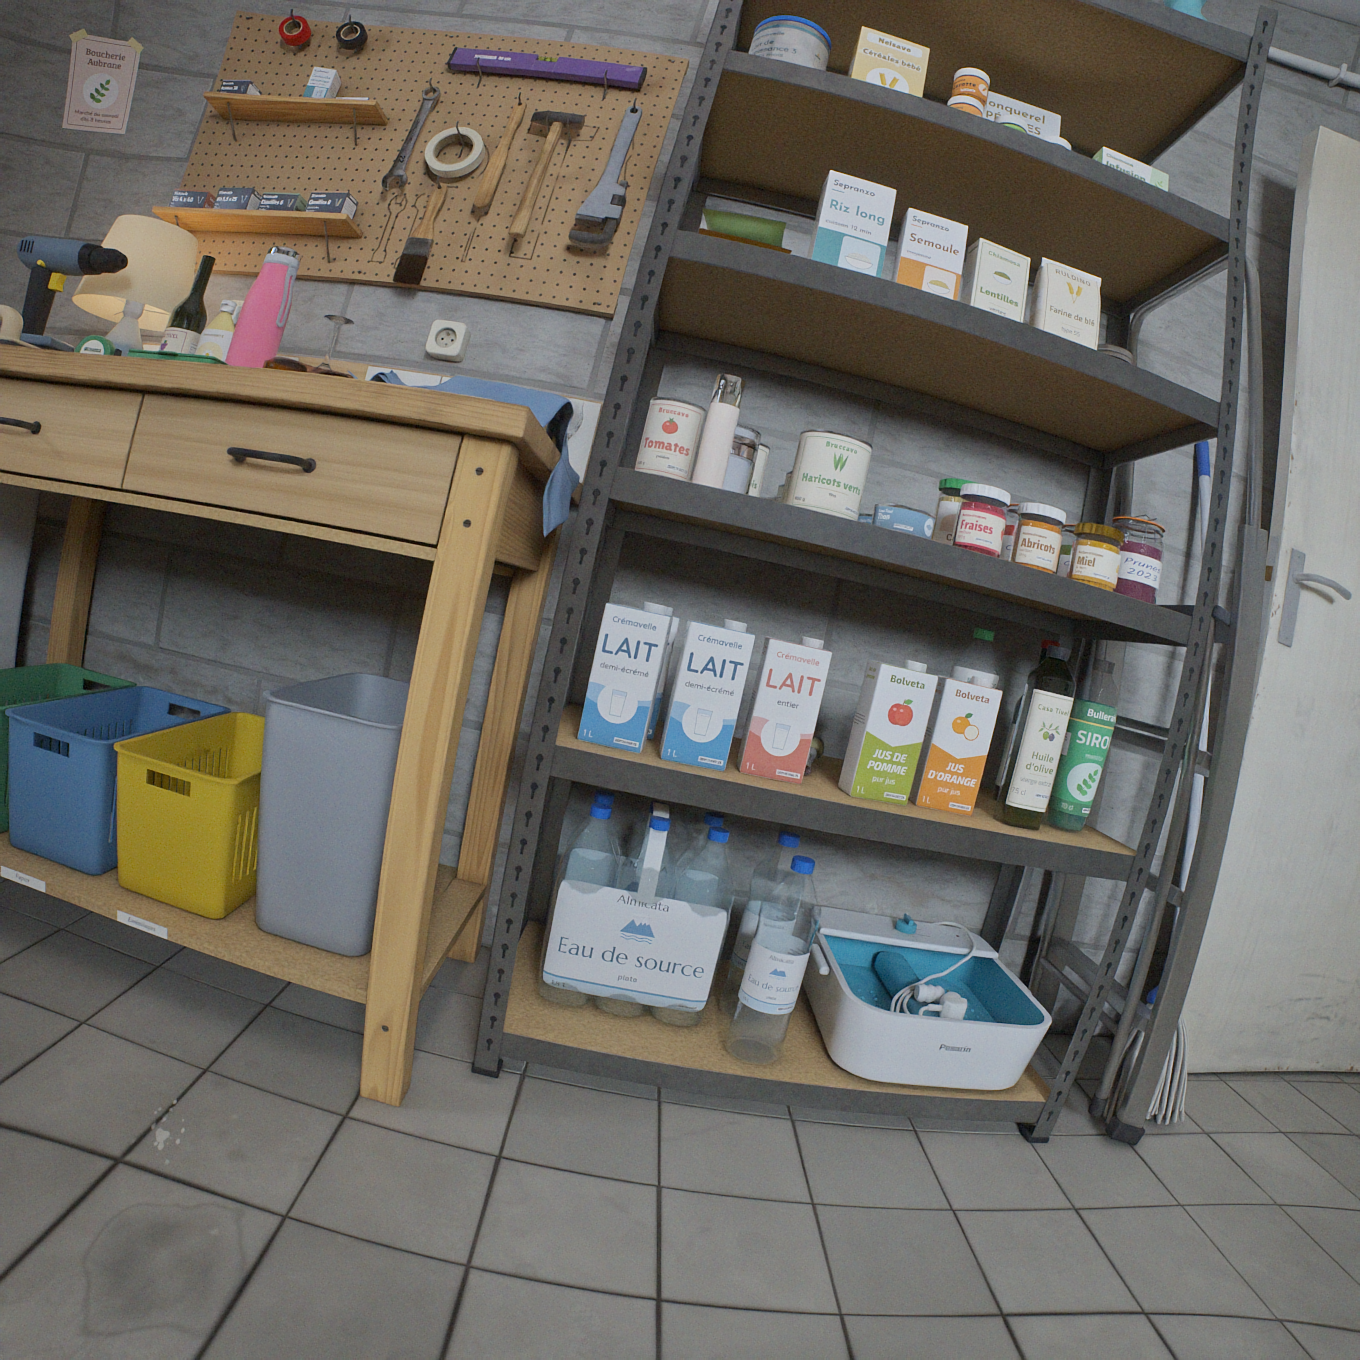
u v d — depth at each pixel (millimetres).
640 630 1067
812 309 1135
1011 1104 1095
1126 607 1034
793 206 1359
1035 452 1434
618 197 1277
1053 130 1191
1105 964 1077
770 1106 1129
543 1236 756
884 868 1490
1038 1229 878
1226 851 1326
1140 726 1234
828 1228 855
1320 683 1314
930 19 1113
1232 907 1340
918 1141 1083
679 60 1306
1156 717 1490
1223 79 1043
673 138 1351
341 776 951
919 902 1499
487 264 1333
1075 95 1200
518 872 1026
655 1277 726
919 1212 905
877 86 954
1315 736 1323
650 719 1111
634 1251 762
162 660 1395
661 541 1420
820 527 1008
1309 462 1271
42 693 1220
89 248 981
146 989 973
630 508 1355
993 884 1503
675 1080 1065
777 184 1324
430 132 1300
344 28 1225
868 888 1492
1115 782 1496
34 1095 698
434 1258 680
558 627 1002
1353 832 1356
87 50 1265
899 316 1081
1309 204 1223
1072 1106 1229
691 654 1062
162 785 1063
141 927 893
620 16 1317
